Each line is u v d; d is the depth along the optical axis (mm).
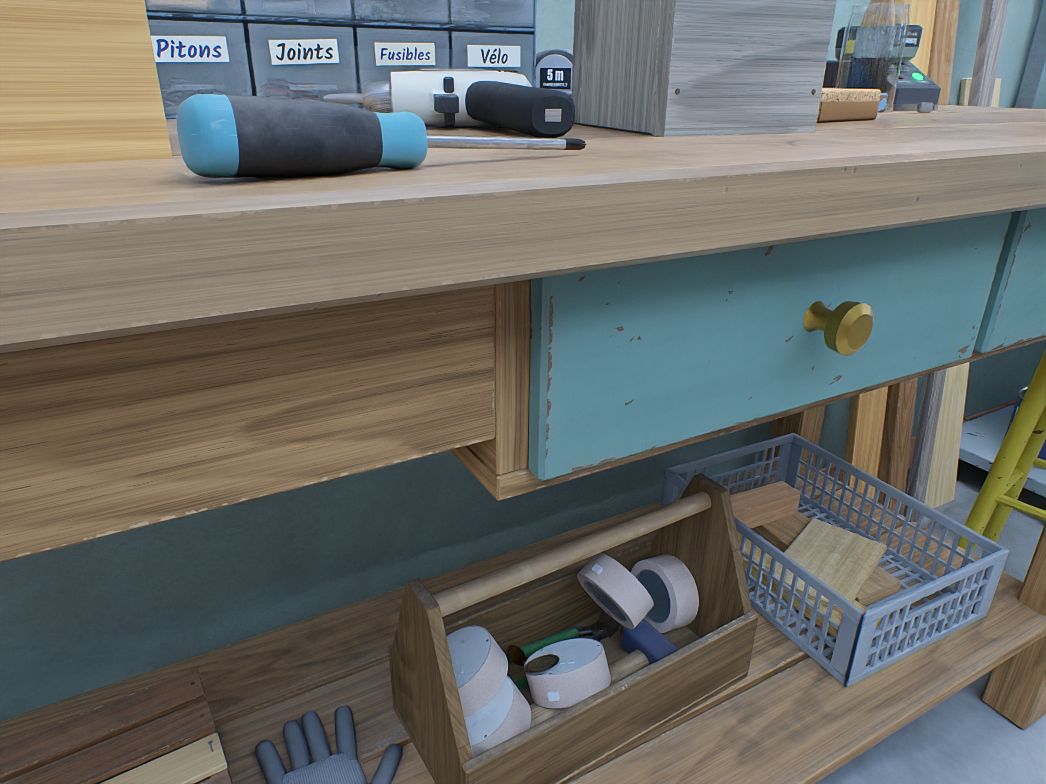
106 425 305
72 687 962
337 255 268
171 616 996
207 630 1031
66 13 313
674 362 436
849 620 901
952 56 1317
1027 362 1997
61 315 231
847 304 457
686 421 461
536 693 844
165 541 953
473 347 382
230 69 762
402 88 545
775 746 845
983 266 570
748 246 377
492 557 1168
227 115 263
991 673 1146
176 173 303
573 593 982
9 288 222
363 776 790
